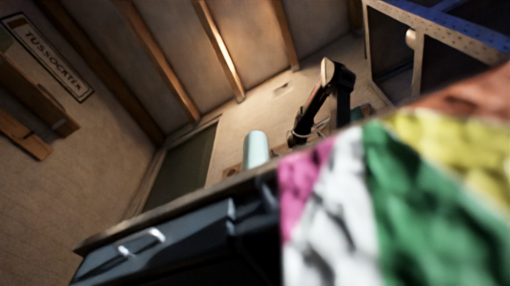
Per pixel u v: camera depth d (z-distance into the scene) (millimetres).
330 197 230
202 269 396
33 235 1264
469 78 288
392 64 1216
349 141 263
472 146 194
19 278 1168
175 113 2330
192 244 380
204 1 1699
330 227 210
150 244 441
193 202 433
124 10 1633
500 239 148
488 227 155
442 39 602
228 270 396
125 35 1877
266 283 435
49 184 1397
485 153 186
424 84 809
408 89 1106
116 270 444
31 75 1477
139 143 2187
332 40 1861
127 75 2090
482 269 144
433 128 222
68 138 1574
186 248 381
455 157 195
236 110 1991
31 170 1335
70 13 1794
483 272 143
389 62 1210
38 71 1522
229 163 1511
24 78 1285
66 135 1526
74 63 1778
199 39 1881
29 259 1223
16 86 1317
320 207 229
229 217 377
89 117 1765
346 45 1713
